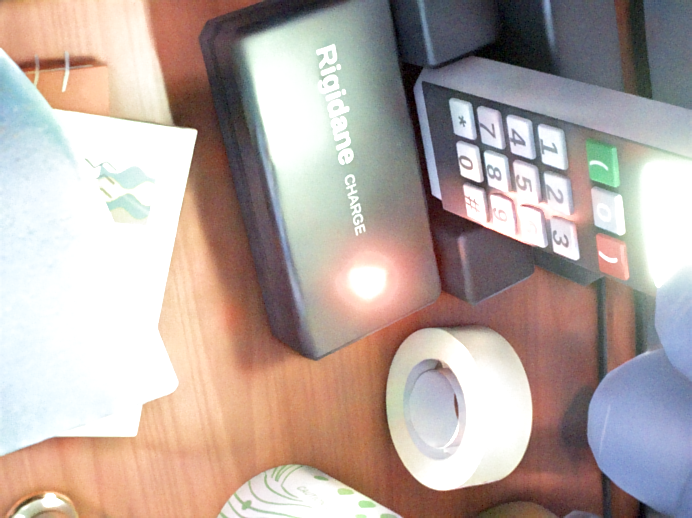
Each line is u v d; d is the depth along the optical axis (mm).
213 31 328
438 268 380
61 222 234
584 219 309
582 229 312
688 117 281
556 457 478
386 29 339
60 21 315
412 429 407
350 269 357
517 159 324
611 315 471
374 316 367
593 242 310
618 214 294
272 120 327
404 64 361
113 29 324
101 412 237
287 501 377
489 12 343
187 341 367
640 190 285
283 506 375
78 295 235
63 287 234
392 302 369
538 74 329
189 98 343
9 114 232
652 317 507
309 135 335
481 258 369
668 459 85
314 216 344
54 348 233
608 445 88
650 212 285
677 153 273
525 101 318
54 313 233
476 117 333
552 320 453
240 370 381
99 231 238
